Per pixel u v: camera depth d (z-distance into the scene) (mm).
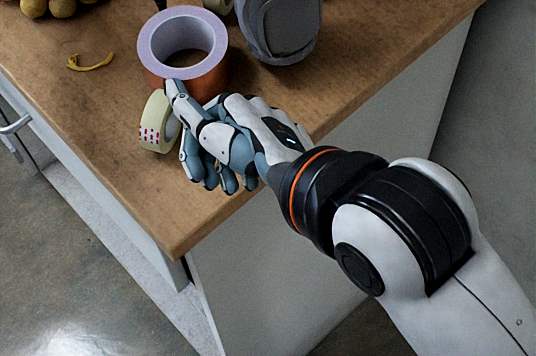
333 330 1522
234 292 894
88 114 718
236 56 741
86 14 774
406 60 744
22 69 746
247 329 1050
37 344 1538
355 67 728
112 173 687
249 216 760
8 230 1658
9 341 1543
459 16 766
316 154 475
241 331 1035
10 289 1595
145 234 720
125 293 1579
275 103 713
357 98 719
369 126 835
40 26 769
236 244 788
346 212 415
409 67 798
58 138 776
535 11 785
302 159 476
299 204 463
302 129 568
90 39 759
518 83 882
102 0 781
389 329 1517
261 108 550
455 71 924
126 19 768
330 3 765
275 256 913
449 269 422
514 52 852
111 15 772
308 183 460
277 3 624
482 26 867
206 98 706
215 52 682
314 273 1105
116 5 777
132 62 743
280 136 523
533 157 952
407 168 422
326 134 725
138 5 776
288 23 647
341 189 448
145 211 668
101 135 706
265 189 741
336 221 423
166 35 718
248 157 512
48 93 731
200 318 1435
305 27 661
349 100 712
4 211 1680
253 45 705
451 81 940
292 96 716
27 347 1536
